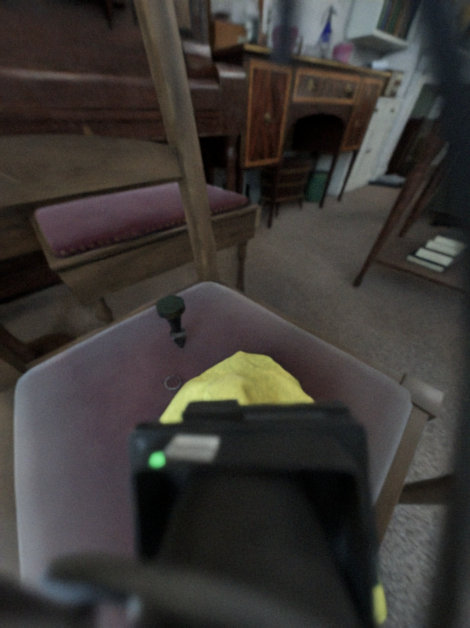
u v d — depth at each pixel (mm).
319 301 1030
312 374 248
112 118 707
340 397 230
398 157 2702
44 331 913
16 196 215
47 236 425
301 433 86
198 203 332
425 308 980
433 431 599
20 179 212
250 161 1245
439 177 939
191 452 79
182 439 89
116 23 761
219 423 93
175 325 241
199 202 333
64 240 401
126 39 797
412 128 2498
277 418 93
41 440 206
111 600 65
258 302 380
